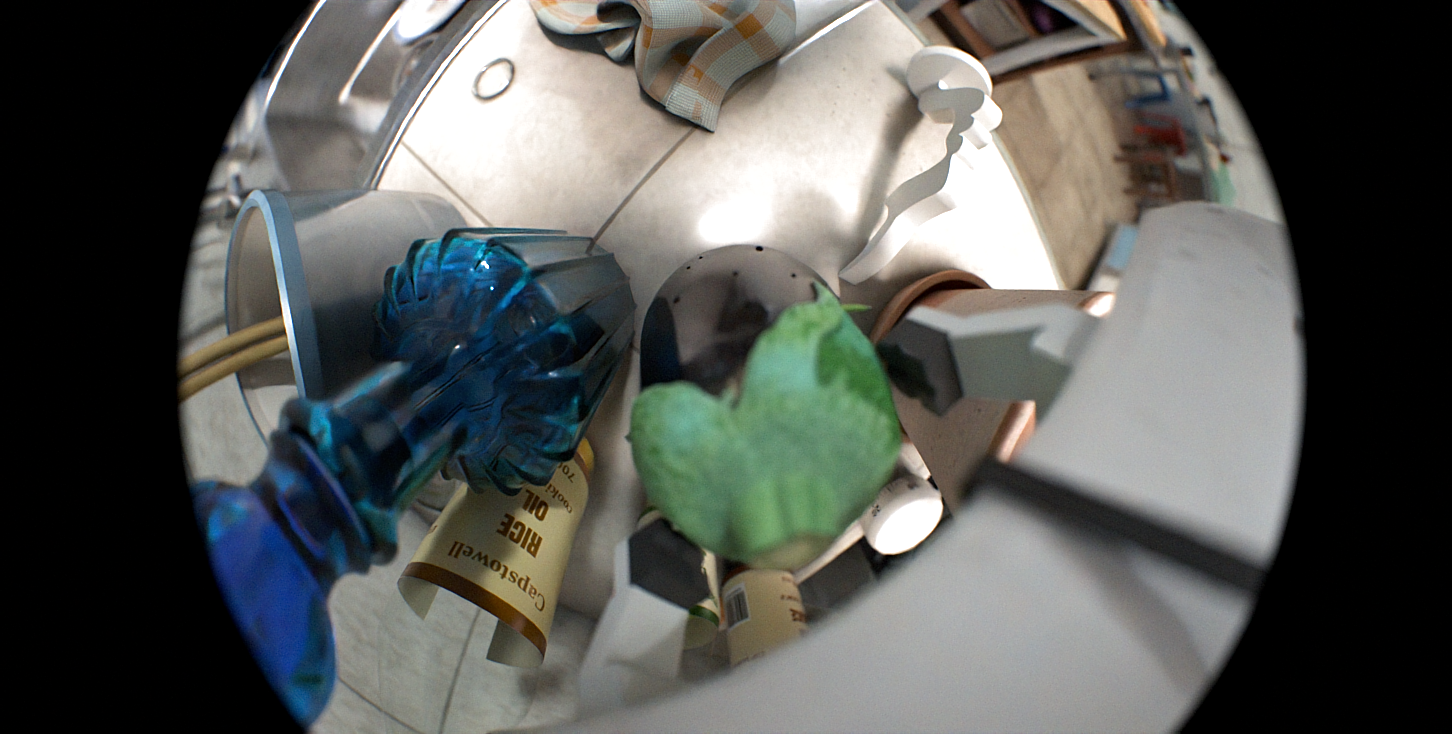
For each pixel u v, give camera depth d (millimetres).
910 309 189
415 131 114
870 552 343
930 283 177
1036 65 511
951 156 114
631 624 54
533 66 121
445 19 151
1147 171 956
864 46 140
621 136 149
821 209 179
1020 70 586
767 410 57
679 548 74
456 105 117
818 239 185
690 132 154
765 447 57
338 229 55
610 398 203
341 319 61
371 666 71
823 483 57
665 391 66
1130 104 702
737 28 105
